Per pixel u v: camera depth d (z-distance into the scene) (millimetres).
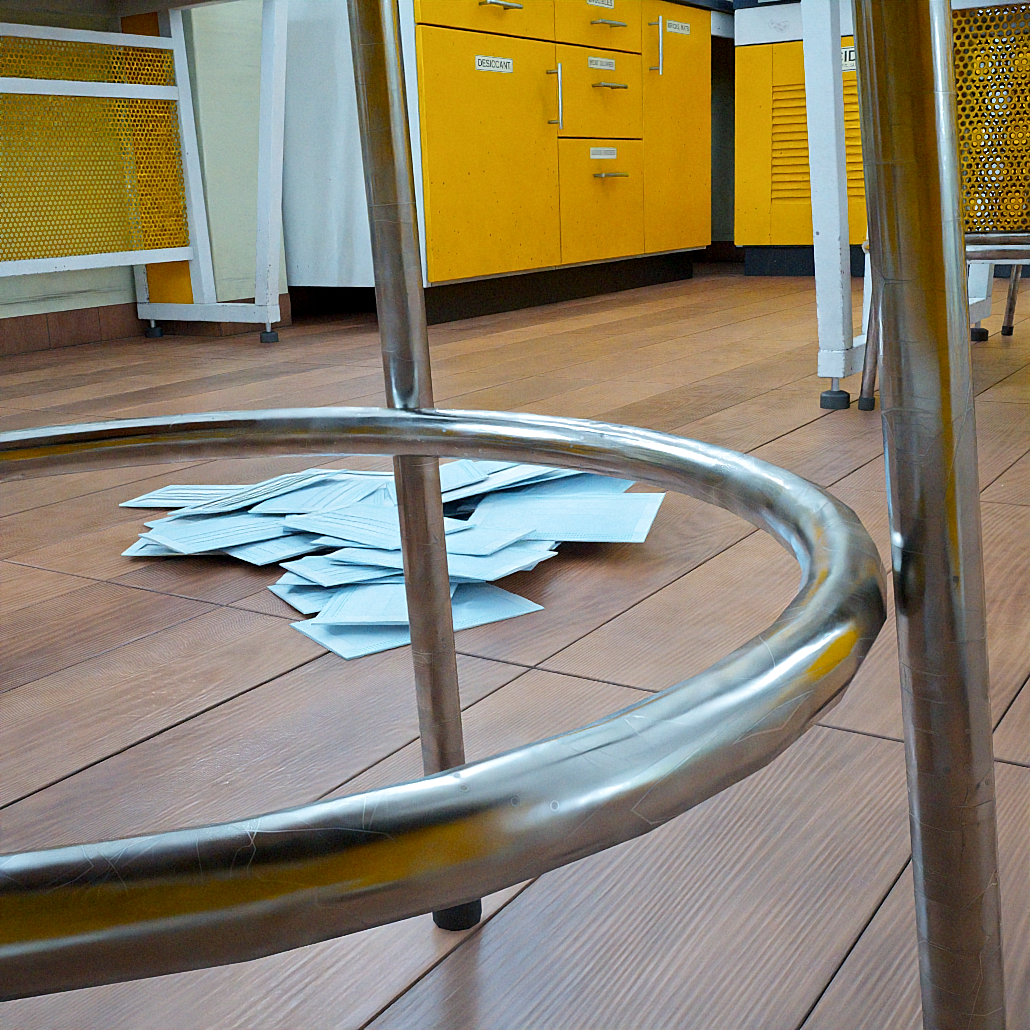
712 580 1065
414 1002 525
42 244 2931
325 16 3042
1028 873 603
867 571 270
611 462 428
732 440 1634
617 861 629
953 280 252
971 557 264
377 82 454
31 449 465
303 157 3177
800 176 4159
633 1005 518
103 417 1997
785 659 221
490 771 181
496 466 1326
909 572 268
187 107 2931
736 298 3580
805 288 3820
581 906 590
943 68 243
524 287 3510
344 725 803
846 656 234
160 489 1464
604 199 3689
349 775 733
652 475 413
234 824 167
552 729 785
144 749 779
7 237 2588
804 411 1817
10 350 2887
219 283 3072
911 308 253
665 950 554
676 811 197
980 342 2477
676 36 3958
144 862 161
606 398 1992
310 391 2178
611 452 427
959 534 262
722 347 2543
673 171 4037
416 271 481
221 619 1014
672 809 195
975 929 282
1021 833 640
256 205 3147
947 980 287
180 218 2964
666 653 904
